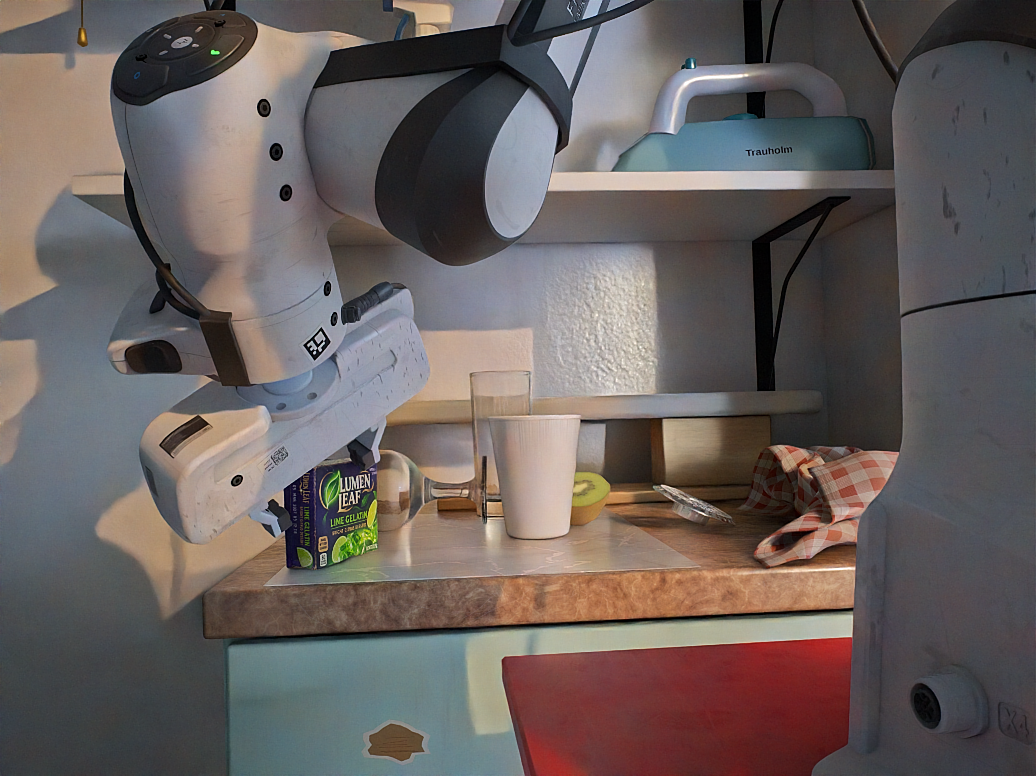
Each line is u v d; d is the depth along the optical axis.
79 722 1.028
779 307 1.048
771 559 0.562
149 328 0.471
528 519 0.694
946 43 0.235
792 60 1.123
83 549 1.034
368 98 0.426
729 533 0.707
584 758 0.278
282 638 0.542
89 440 1.039
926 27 0.861
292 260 0.444
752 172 0.845
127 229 1.049
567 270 1.091
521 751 0.301
